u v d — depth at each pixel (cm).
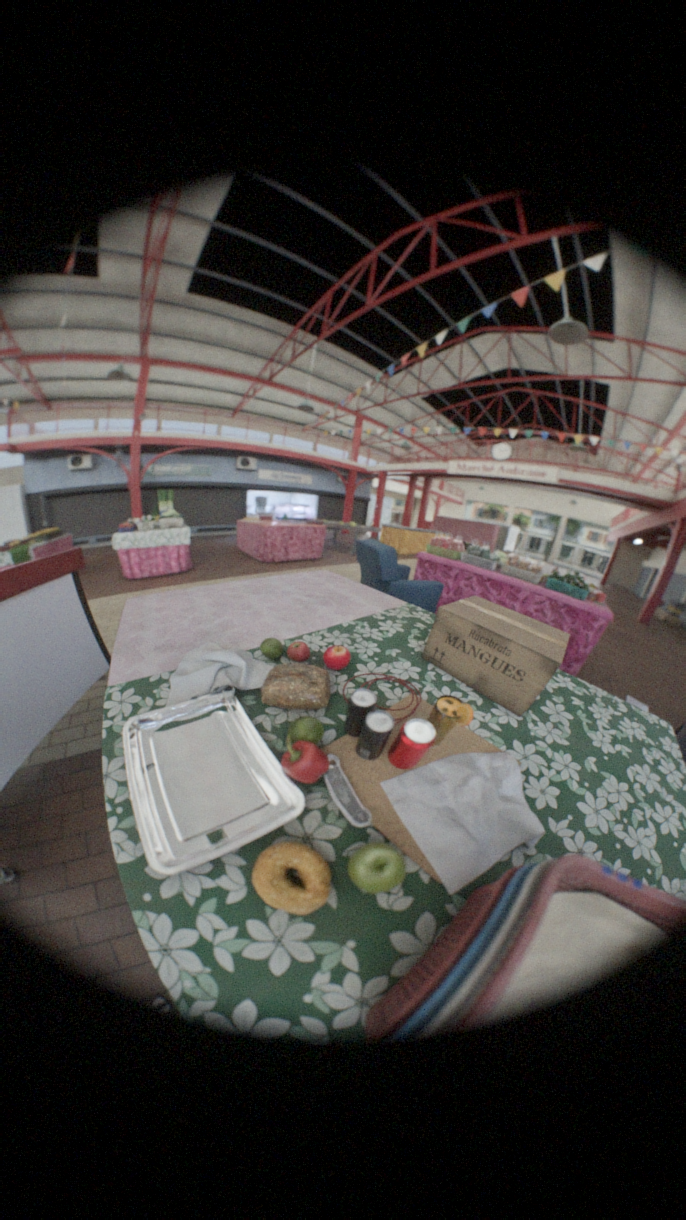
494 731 46.8
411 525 2409.5
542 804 26.8
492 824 24.4
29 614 51.6
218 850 18.4
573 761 34.6
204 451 705.9
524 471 595.4
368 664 71.5
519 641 50.8
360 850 20.2
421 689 61.9
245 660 64.6
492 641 55.7
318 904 13.4
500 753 38.7
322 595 124.4
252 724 42.8
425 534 778.4
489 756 38.6
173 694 48.3
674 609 409.1
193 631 77.3
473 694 60.1
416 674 68.2
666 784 19.1
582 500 1169.6
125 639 64.9
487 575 218.1
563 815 23.2
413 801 30.7
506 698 53.6
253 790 30.7
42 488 384.7
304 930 10.3
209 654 60.5
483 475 709.4
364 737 36.8
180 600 100.3
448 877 17.2
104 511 574.1
